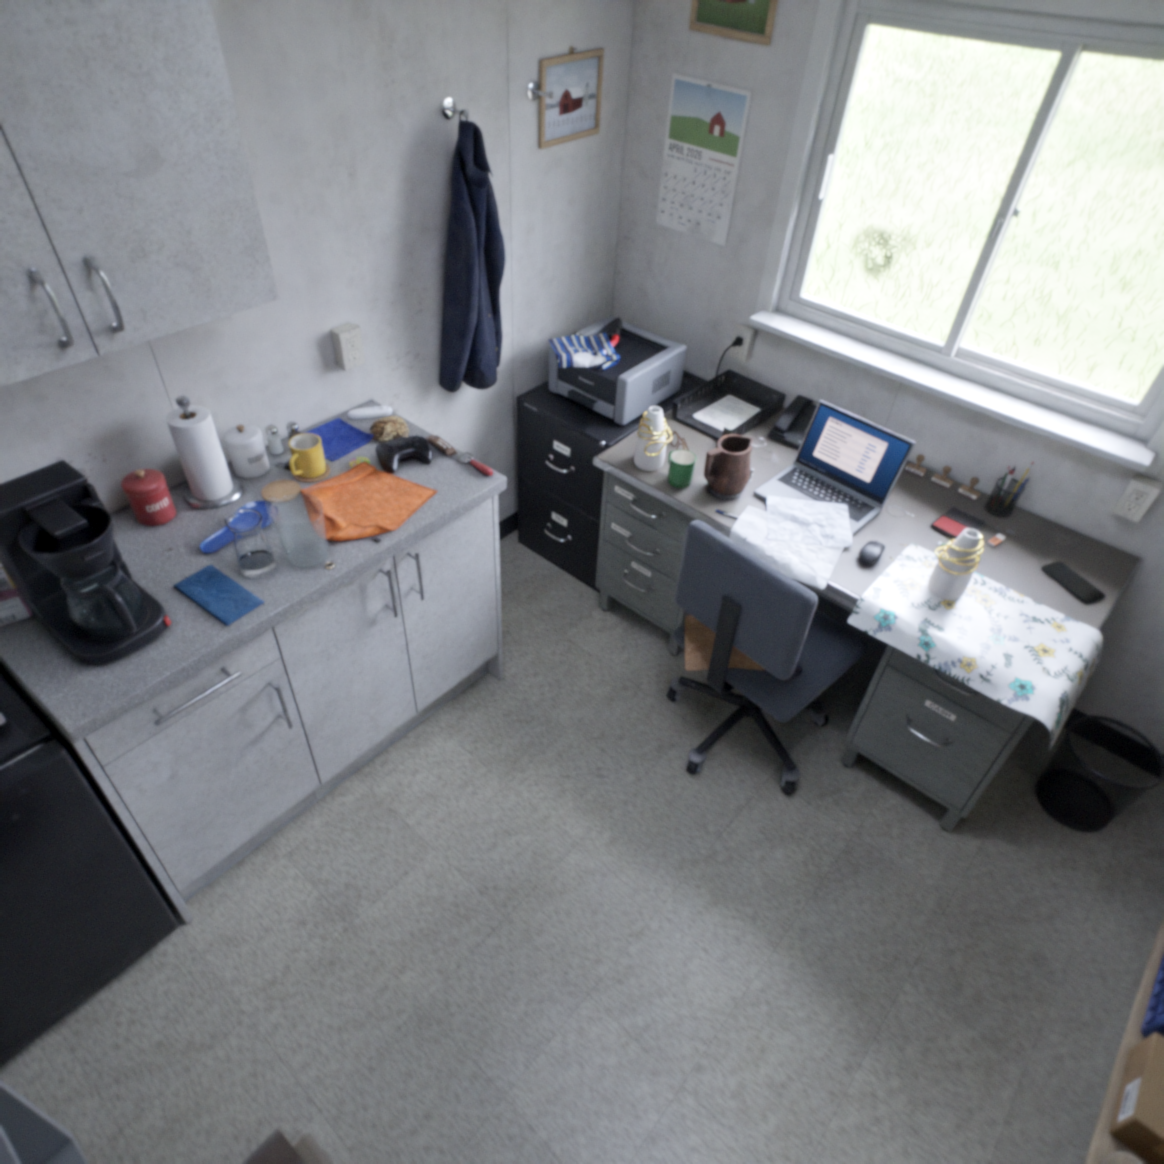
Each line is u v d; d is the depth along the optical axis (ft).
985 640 7.027
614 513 9.258
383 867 7.826
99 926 6.457
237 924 7.385
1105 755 9.202
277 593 6.276
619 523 9.287
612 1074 6.636
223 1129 6.289
